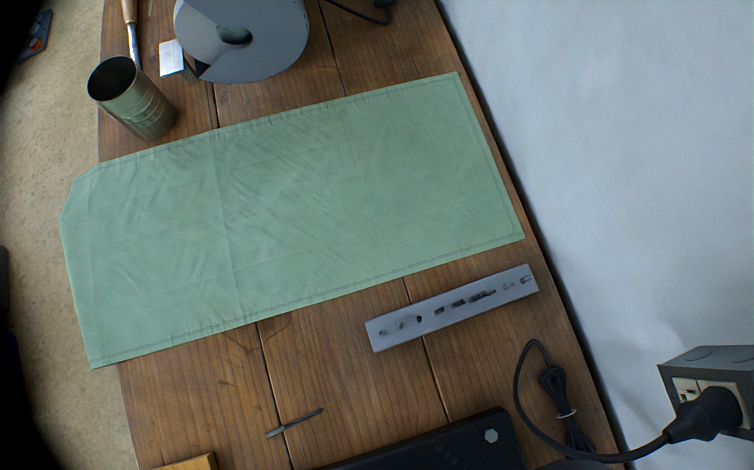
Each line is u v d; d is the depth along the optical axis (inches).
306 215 21.06
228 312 19.24
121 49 23.61
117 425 45.16
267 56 20.33
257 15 17.62
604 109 14.16
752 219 9.42
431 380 19.03
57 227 52.18
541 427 18.68
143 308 18.93
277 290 19.75
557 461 6.56
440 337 19.67
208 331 18.88
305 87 23.49
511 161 23.82
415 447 16.84
